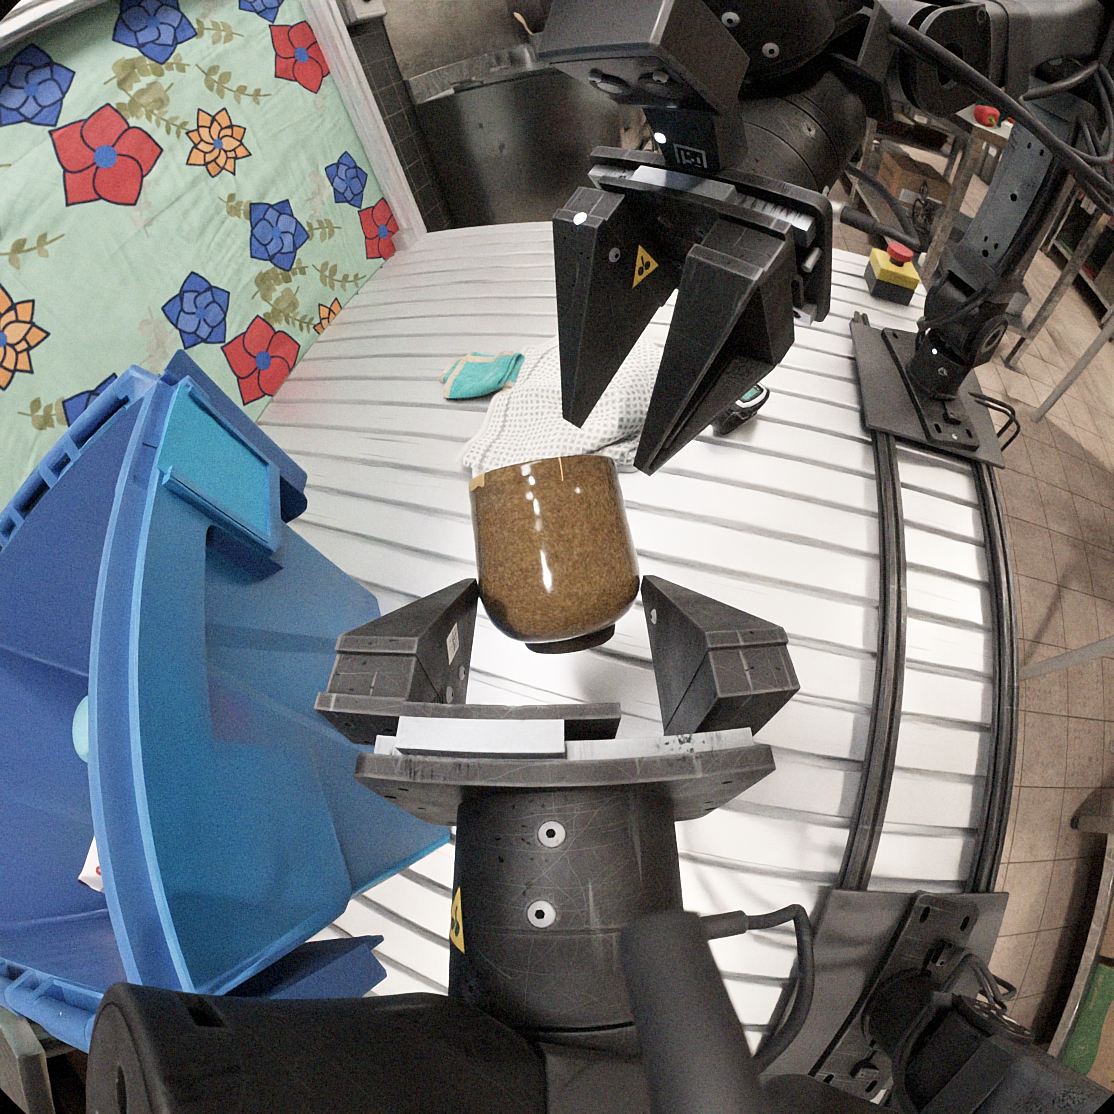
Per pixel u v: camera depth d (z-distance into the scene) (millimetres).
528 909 72
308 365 617
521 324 552
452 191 1298
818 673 314
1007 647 263
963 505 354
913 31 55
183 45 188
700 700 117
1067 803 582
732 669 108
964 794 241
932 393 357
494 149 1113
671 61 59
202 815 100
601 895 74
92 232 239
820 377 438
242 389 539
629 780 86
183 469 158
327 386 577
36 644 225
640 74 69
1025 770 670
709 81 67
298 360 627
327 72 401
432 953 263
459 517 447
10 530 158
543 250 642
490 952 68
